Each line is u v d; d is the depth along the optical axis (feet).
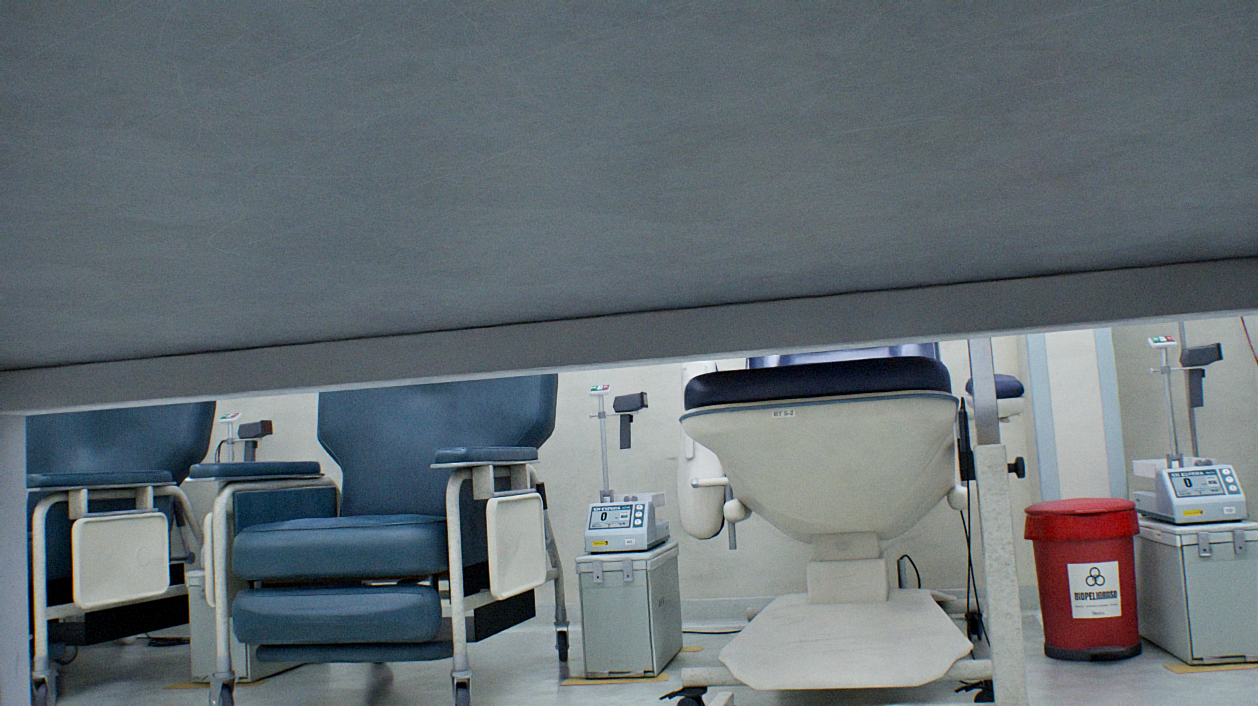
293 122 0.958
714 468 10.917
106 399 2.546
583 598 10.763
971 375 7.284
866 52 0.877
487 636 10.222
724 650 8.974
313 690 10.931
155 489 11.923
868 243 1.697
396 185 1.189
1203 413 12.618
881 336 2.188
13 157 0.995
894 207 1.454
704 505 10.795
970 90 0.987
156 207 1.209
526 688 10.472
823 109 1.019
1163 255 1.987
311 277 1.685
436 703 9.998
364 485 11.495
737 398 8.053
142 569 11.305
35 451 12.853
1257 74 0.981
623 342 2.298
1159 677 9.000
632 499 11.307
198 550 15.574
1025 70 0.940
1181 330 11.979
